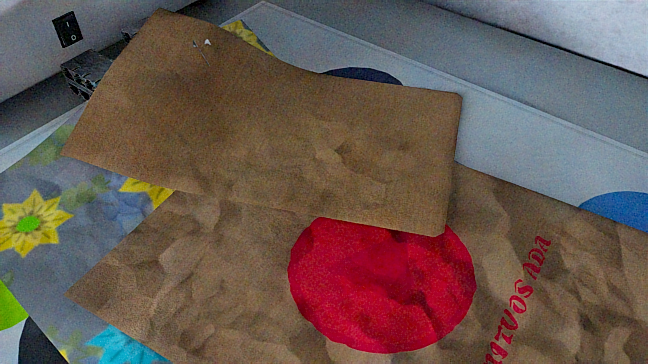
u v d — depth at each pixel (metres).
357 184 0.384
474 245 0.348
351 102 0.450
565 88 0.466
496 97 0.456
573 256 0.341
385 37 0.524
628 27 0.467
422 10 0.558
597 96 0.458
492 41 0.517
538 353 0.297
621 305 0.317
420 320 0.312
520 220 0.362
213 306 0.319
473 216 0.365
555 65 0.489
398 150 0.407
